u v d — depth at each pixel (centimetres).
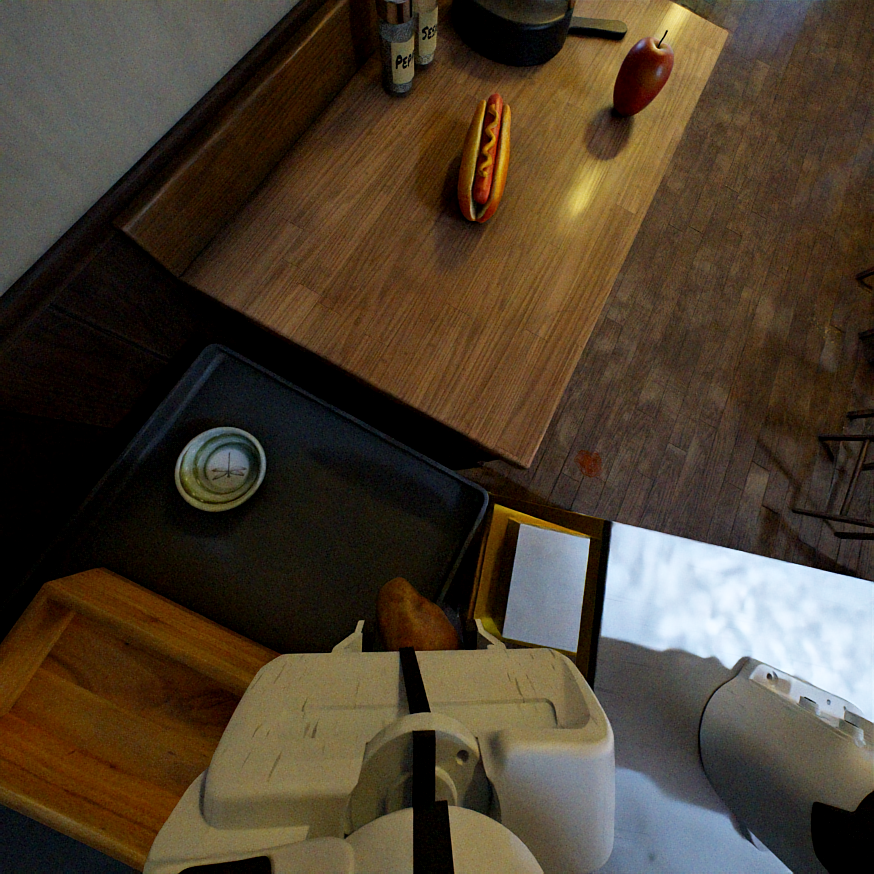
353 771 11.6
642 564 35.3
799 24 185.6
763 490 124.7
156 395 36.2
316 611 31.4
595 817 11.8
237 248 31.4
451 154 36.3
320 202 33.3
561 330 33.2
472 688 15.7
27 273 21.9
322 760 11.9
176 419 33.6
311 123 34.9
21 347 23.6
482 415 30.5
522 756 11.7
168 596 30.4
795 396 134.8
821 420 133.8
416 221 34.1
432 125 36.8
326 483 33.9
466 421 30.2
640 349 131.7
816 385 137.0
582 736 12.5
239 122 28.0
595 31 42.0
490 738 12.7
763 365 136.3
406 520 33.9
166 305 32.1
